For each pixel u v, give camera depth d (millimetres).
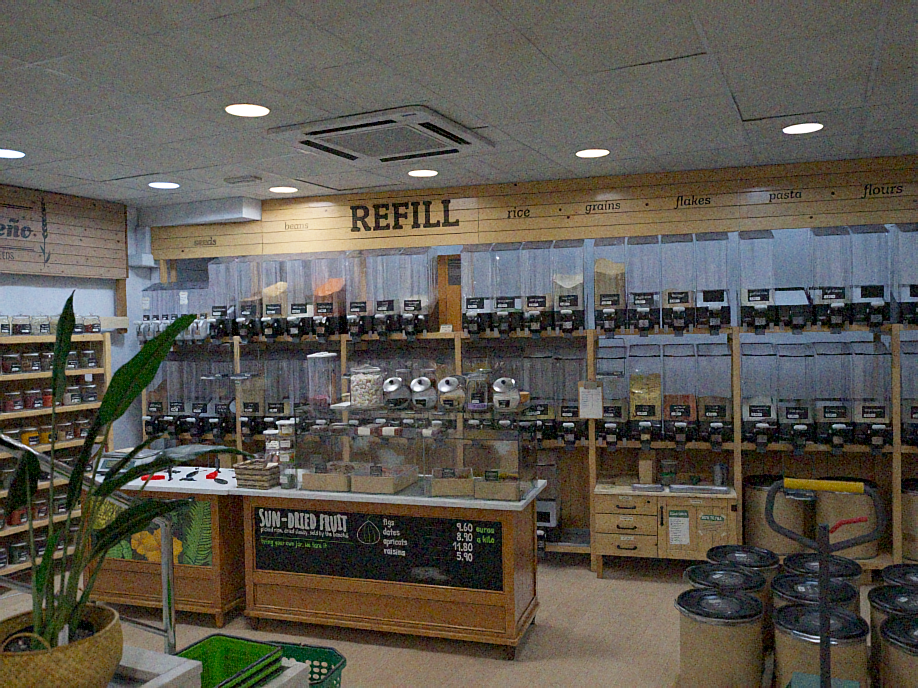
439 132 4155
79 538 2120
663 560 5601
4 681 1941
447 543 4081
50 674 1963
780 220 5270
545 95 3585
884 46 3031
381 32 2775
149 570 4638
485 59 3081
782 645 2997
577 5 2575
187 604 4559
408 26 2725
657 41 2944
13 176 5165
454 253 6716
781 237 6032
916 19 2760
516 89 3484
